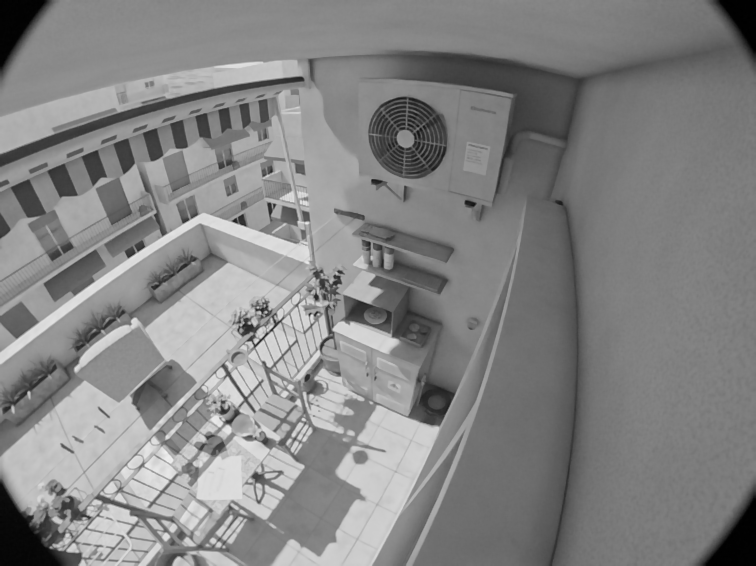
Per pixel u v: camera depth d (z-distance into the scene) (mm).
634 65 358
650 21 159
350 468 2161
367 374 2341
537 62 764
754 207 116
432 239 1901
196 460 1482
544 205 899
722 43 132
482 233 1705
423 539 236
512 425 340
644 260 284
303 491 1969
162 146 1166
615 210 422
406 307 2319
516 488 272
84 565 1085
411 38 644
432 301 2206
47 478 1494
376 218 2017
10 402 1743
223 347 3090
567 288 562
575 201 768
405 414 2514
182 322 3332
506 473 289
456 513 256
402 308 2207
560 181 1140
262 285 3969
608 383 286
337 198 2075
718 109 156
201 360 2914
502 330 474
